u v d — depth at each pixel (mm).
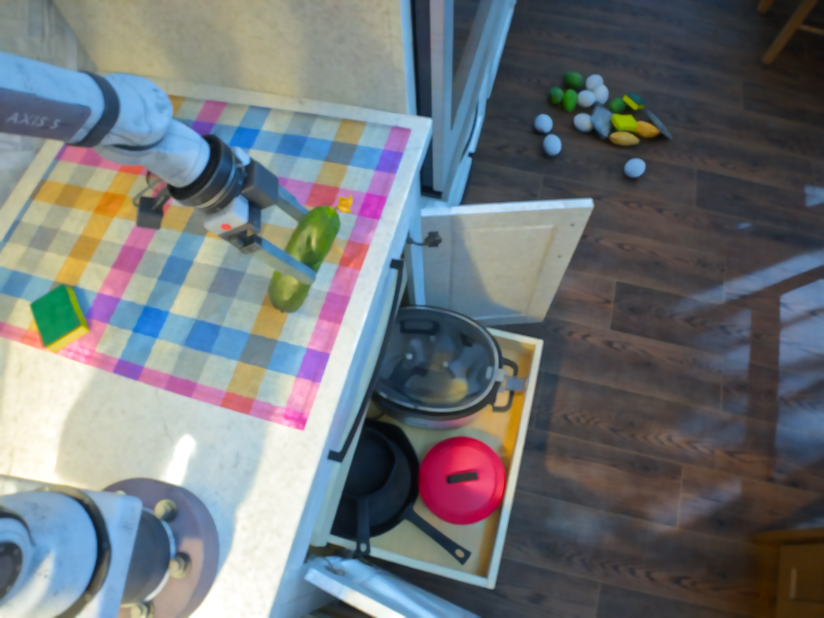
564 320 1671
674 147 1942
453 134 1041
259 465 624
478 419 1349
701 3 2293
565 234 1101
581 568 1374
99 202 795
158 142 414
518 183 1894
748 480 1444
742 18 2248
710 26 2225
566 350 1630
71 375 679
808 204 1820
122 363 683
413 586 1217
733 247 1757
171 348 689
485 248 1140
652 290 1702
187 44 820
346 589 756
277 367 673
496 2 1245
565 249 1158
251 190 483
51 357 691
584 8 2287
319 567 810
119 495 440
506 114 2032
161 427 647
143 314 712
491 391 1186
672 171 1896
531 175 1907
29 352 695
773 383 1557
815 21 2241
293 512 601
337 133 830
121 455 634
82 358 688
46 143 856
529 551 1398
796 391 1543
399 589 1039
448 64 820
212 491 613
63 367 685
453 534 1237
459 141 1167
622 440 1510
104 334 701
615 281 1721
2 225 788
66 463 631
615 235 1792
